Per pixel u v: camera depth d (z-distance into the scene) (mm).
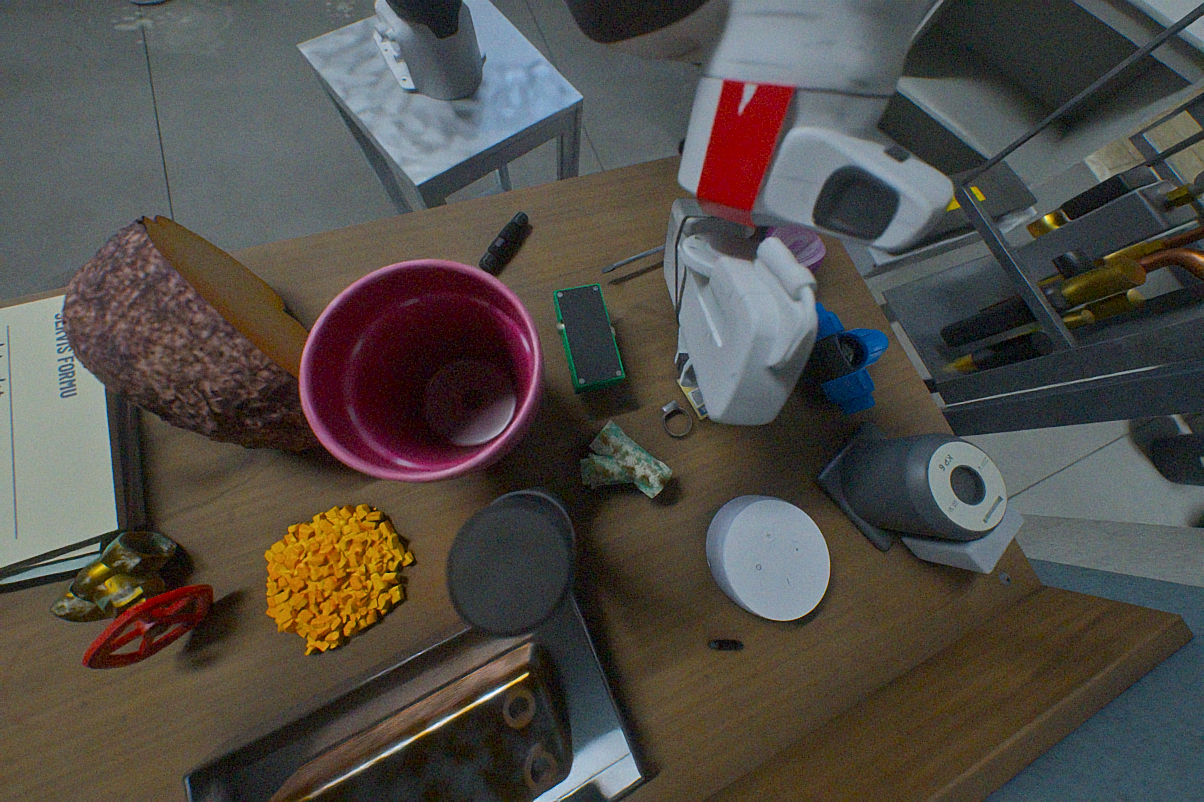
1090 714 245
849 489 327
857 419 370
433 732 225
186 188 1263
